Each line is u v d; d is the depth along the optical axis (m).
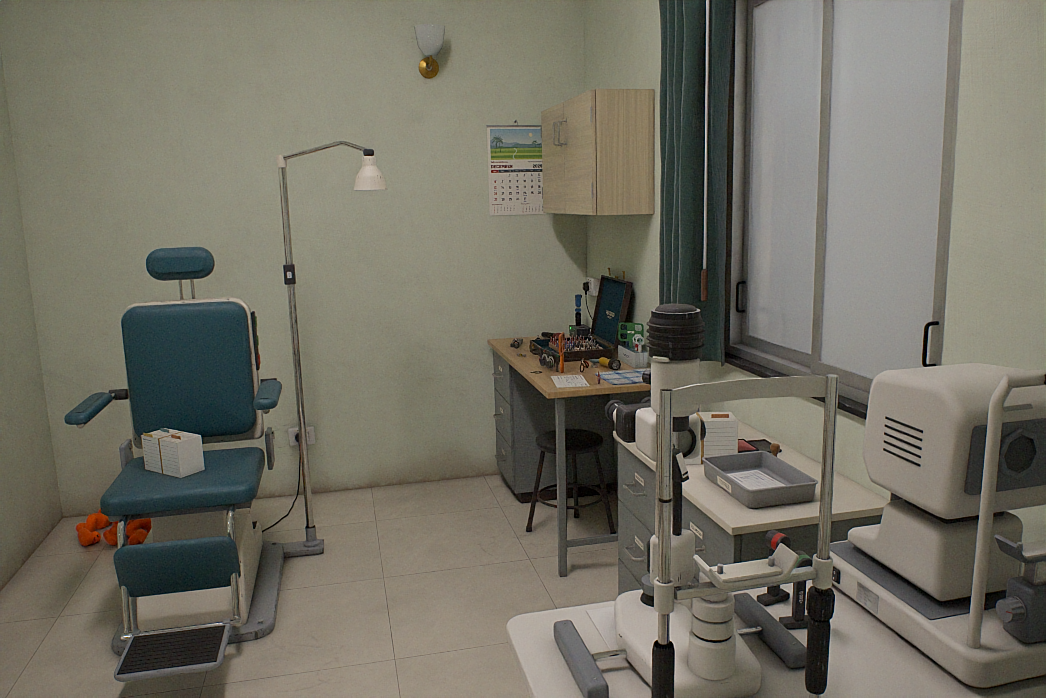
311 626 2.811
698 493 2.037
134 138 3.634
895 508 1.361
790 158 2.438
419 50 3.863
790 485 1.931
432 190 3.995
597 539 3.153
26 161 3.544
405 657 2.606
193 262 2.927
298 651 2.653
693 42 2.533
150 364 2.937
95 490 3.859
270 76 3.726
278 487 4.069
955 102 1.704
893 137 1.932
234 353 3.004
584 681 1.168
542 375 3.264
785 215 2.488
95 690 2.444
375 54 3.819
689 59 2.547
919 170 1.853
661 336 1.084
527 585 3.081
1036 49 1.458
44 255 3.628
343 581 3.146
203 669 2.330
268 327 3.922
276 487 4.067
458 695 2.397
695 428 1.232
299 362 3.270
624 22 3.483
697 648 1.131
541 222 4.154
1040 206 1.477
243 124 3.734
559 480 3.065
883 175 1.979
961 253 1.680
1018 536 1.291
